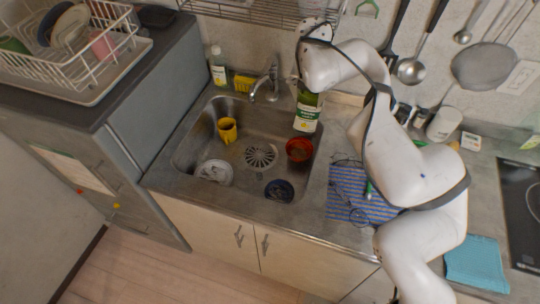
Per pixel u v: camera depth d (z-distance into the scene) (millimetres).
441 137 1007
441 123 968
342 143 1033
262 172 1176
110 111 770
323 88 554
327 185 933
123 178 921
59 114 751
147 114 921
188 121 1105
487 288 740
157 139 1009
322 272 1079
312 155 1216
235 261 1439
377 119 467
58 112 755
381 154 450
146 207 1110
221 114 1265
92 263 1615
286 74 1147
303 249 943
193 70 1118
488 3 716
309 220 863
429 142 1031
